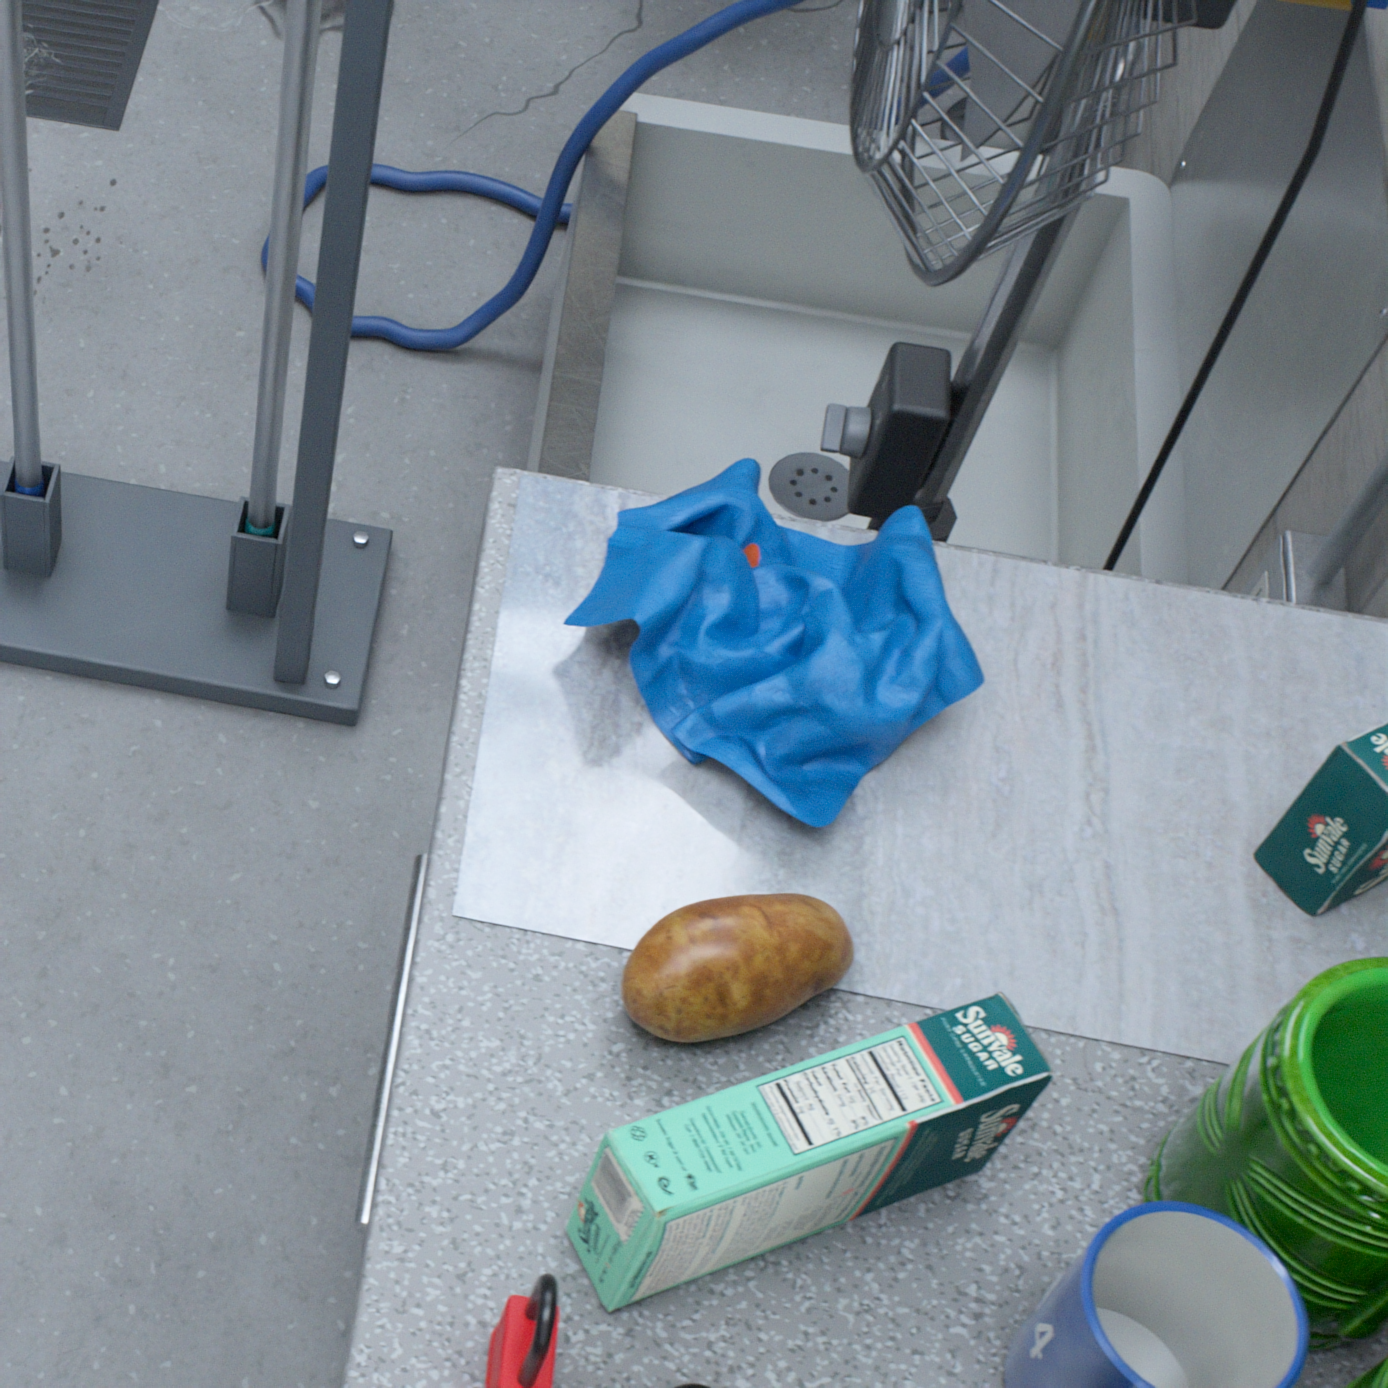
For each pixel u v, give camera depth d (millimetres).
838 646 1027
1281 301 1877
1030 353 2398
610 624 1111
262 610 2211
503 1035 993
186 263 2512
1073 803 1060
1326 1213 841
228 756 2167
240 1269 1896
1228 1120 881
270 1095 1980
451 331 2420
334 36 2716
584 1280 934
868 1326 925
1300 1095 833
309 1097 1980
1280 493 1802
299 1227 1916
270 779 2154
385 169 2566
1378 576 1597
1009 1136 971
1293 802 1008
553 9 2748
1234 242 2019
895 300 2393
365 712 2197
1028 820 1054
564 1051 989
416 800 2144
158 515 2283
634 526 1098
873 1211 952
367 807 2139
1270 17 2033
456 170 2568
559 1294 931
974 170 2246
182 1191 1932
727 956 953
